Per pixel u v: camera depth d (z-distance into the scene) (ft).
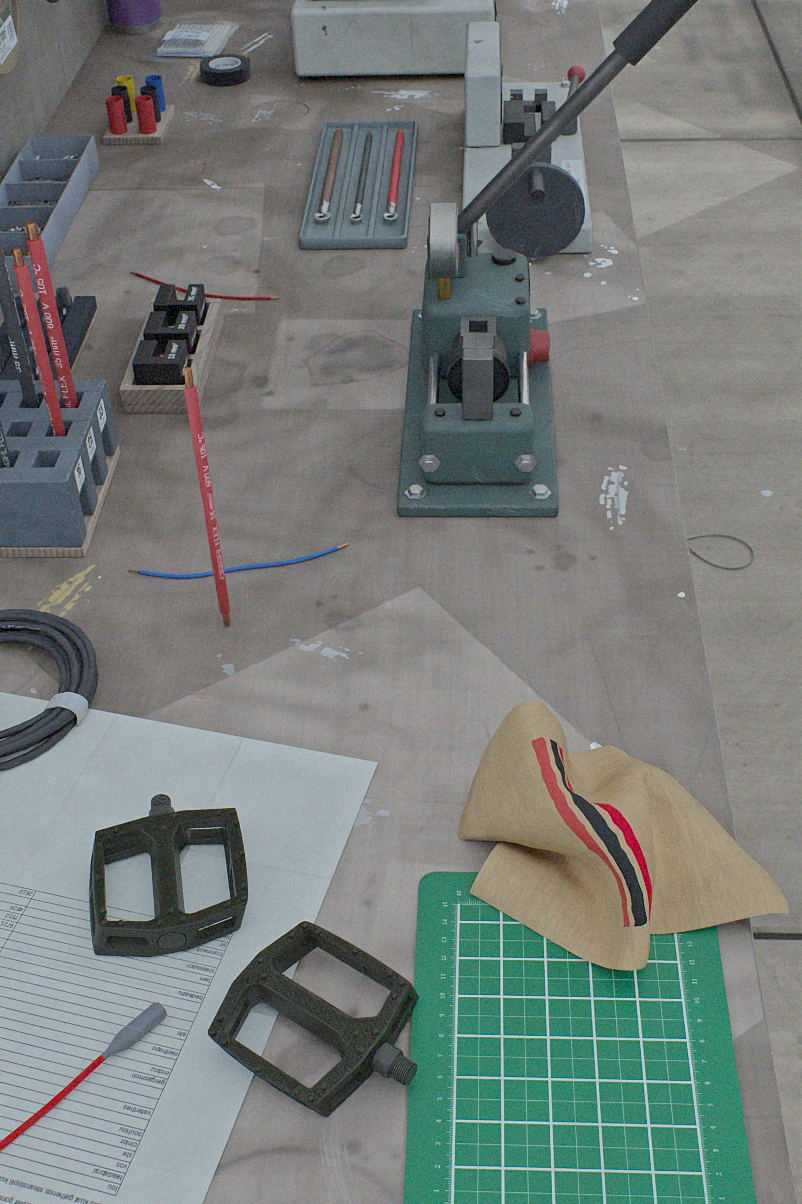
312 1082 2.534
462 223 4.108
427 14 5.895
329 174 5.293
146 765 3.125
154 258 4.942
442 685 3.288
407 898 2.833
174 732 3.198
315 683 3.308
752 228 11.339
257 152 5.591
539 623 3.439
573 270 4.775
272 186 5.351
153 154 5.610
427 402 3.956
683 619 3.433
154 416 4.186
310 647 3.402
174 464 3.997
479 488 3.796
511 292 4.095
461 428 3.685
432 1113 2.468
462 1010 2.621
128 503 3.865
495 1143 2.423
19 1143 2.461
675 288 10.647
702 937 2.725
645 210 11.643
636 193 11.887
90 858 2.933
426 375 4.233
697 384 9.640
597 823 2.620
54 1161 2.434
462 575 3.586
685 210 11.619
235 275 4.828
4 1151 2.451
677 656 3.335
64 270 4.897
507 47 6.363
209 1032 2.512
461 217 4.105
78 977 2.714
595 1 6.784
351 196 5.233
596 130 5.641
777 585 8.035
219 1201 2.374
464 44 5.968
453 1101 2.484
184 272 4.857
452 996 2.644
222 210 5.210
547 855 2.874
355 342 4.467
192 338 4.303
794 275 10.736
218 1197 2.379
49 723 3.153
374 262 4.865
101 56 6.449
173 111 5.891
